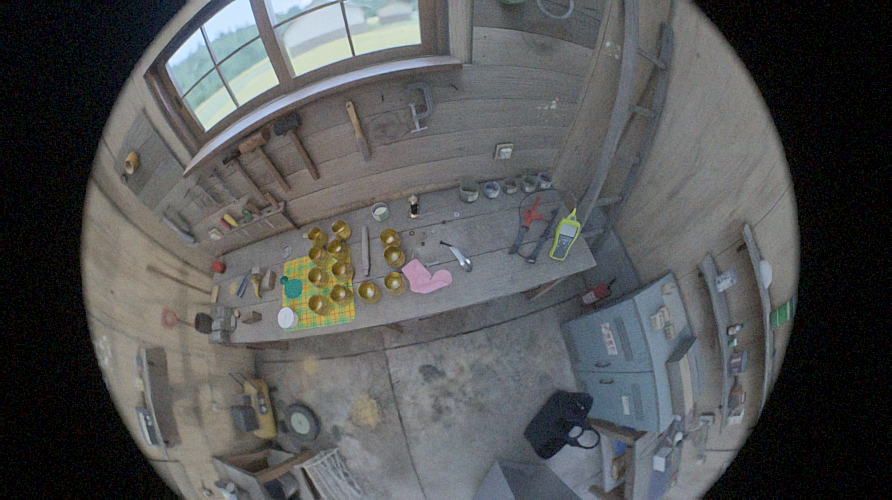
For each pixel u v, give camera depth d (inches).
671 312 26.89
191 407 19.82
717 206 16.07
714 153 13.25
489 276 36.05
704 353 18.79
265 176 27.59
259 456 31.04
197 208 24.74
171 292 27.51
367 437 48.10
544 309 64.05
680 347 22.67
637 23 8.56
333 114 23.46
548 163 42.06
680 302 27.37
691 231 24.04
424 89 22.67
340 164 31.50
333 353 60.02
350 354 60.01
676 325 25.50
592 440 42.01
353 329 32.91
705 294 20.92
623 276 48.07
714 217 17.34
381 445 47.02
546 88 25.35
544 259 36.96
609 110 29.62
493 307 65.37
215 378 34.63
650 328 26.45
